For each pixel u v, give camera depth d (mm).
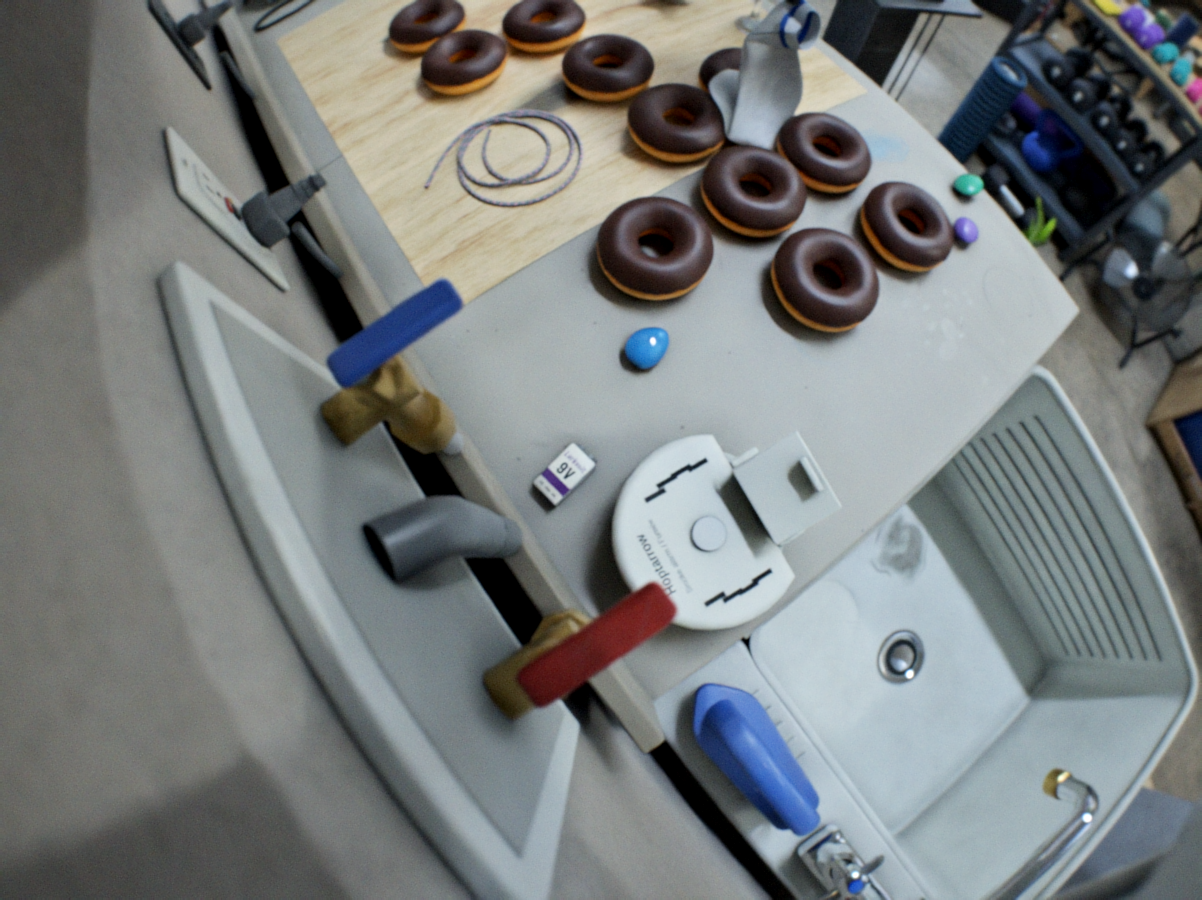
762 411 438
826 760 417
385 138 505
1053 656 698
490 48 489
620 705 303
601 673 307
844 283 439
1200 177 1754
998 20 1906
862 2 619
